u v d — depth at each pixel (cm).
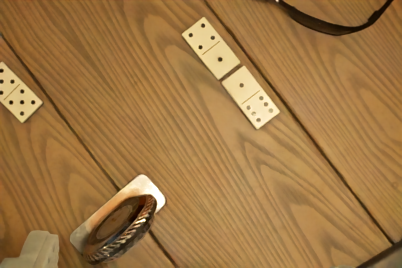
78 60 62.3
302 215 61.7
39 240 27.3
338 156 62.0
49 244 27.3
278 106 62.2
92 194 61.7
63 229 61.5
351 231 61.7
